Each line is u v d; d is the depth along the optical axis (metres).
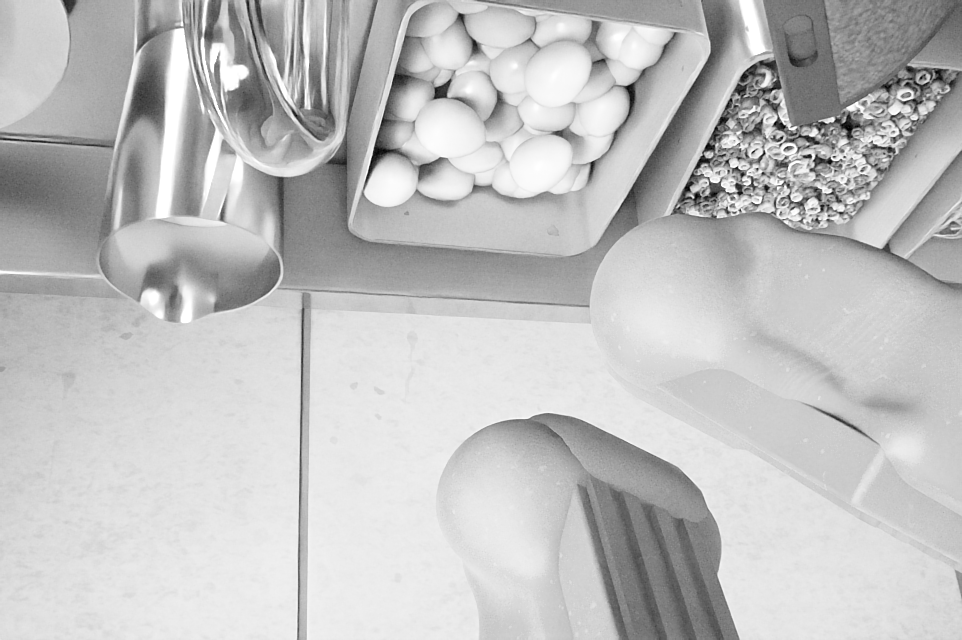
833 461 0.098
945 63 0.429
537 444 0.123
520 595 0.122
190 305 0.480
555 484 0.121
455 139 0.447
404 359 0.536
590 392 0.548
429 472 0.511
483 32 0.433
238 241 0.487
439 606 0.483
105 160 0.523
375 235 0.509
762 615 0.512
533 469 0.121
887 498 0.096
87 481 0.477
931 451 0.093
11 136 0.517
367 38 0.479
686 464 0.540
